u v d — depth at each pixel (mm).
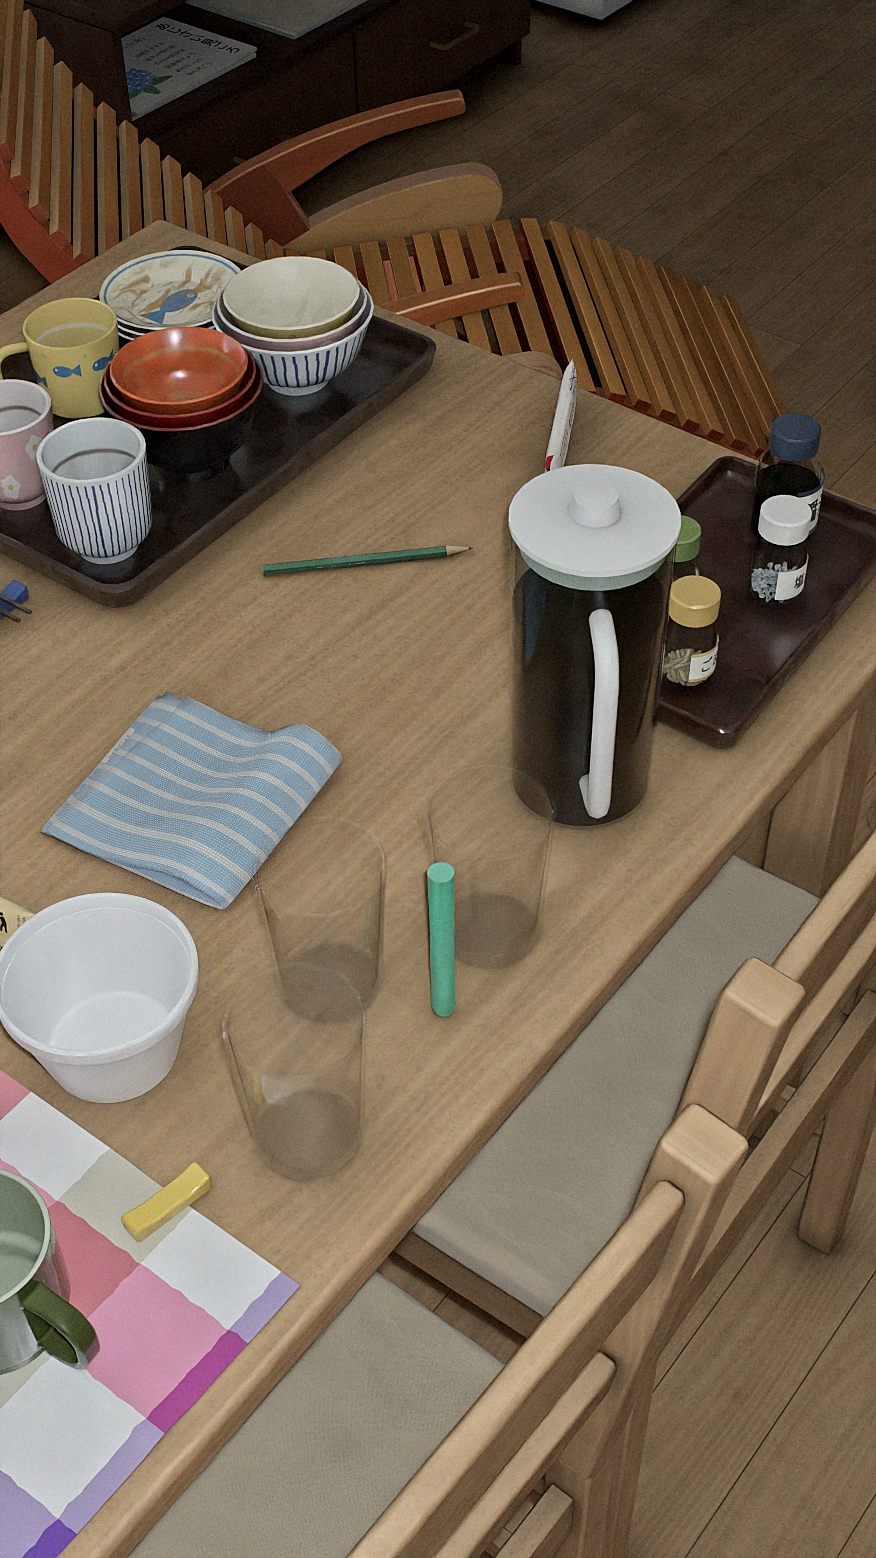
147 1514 908
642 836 1205
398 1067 1083
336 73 3160
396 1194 1024
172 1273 991
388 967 1134
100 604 1374
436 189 2614
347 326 1482
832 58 3638
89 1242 1004
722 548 1399
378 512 1444
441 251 2643
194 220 2445
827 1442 1689
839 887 1024
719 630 1335
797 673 1310
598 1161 1370
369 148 3404
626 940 1145
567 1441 1057
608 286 2620
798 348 2925
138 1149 1046
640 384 2409
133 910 1081
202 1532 1182
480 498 1454
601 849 1198
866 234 3166
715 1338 1763
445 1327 1281
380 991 1121
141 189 2411
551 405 1540
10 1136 1052
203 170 2997
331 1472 1209
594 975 1127
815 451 1342
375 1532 781
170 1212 1007
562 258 2595
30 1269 987
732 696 1287
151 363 1459
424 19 3291
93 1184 1029
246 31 3144
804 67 3611
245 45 3076
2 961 1046
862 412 2803
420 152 3390
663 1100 1406
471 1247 1328
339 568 1398
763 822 2224
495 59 3618
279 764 1213
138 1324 970
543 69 3619
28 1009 1070
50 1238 915
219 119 2973
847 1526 1634
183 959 1066
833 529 1413
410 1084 1074
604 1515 1295
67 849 1205
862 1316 1775
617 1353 1057
